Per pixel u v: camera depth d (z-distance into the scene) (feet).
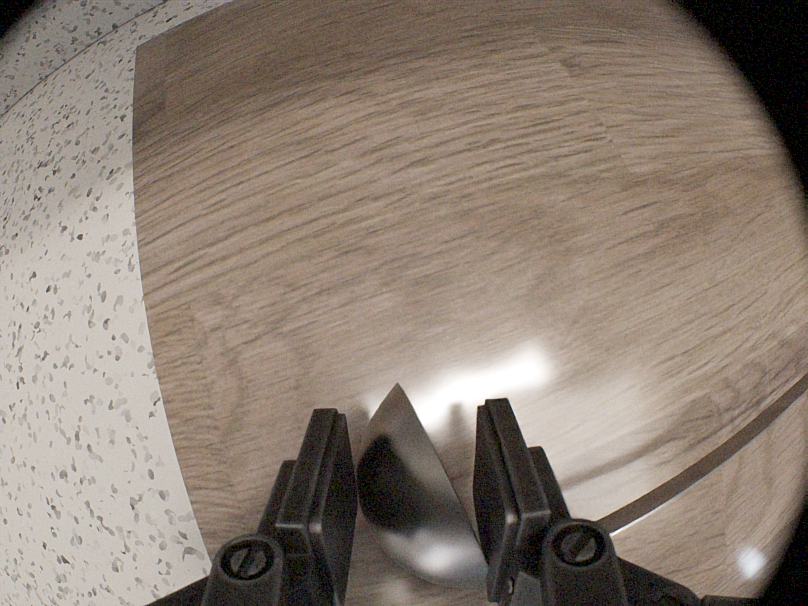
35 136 0.615
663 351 0.426
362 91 0.515
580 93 0.478
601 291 0.446
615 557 0.164
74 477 0.503
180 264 0.515
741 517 0.375
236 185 0.519
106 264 0.535
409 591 0.432
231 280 0.502
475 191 0.479
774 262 0.407
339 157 0.505
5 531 0.514
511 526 0.207
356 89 0.517
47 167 0.590
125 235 0.536
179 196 0.529
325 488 0.245
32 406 0.528
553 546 0.190
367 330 0.474
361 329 0.475
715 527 0.382
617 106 0.469
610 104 0.471
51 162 0.590
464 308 0.464
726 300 0.418
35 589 0.494
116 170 0.557
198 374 0.493
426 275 0.474
